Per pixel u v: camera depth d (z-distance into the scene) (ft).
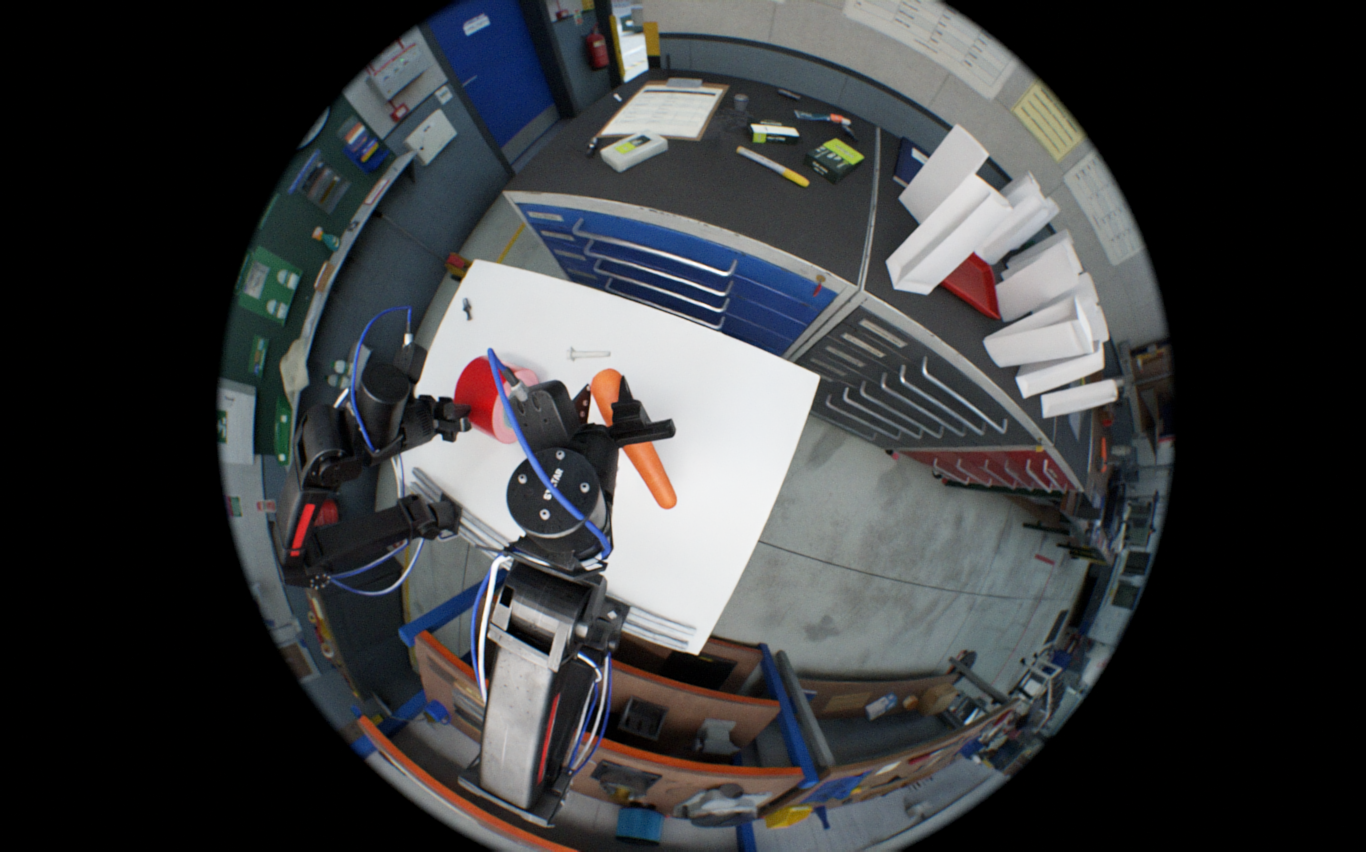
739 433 1.706
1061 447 1.217
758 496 1.672
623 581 1.617
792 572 4.291
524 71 2.880
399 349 0.789
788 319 1.965
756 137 1.356
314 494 0.361
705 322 2.361
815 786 1.177
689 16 0.850
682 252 1.670
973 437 2.095
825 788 1.152
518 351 1.752
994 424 1.466
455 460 1.678
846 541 4.336
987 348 1.265
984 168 1.136
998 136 0.686
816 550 4.326
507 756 0.267
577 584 0.640
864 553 4.311
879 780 1.102
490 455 1.685
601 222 1.586
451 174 3.350
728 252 1.507
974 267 1.329
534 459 0.508
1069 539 3.441
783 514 4.387
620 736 2.052
